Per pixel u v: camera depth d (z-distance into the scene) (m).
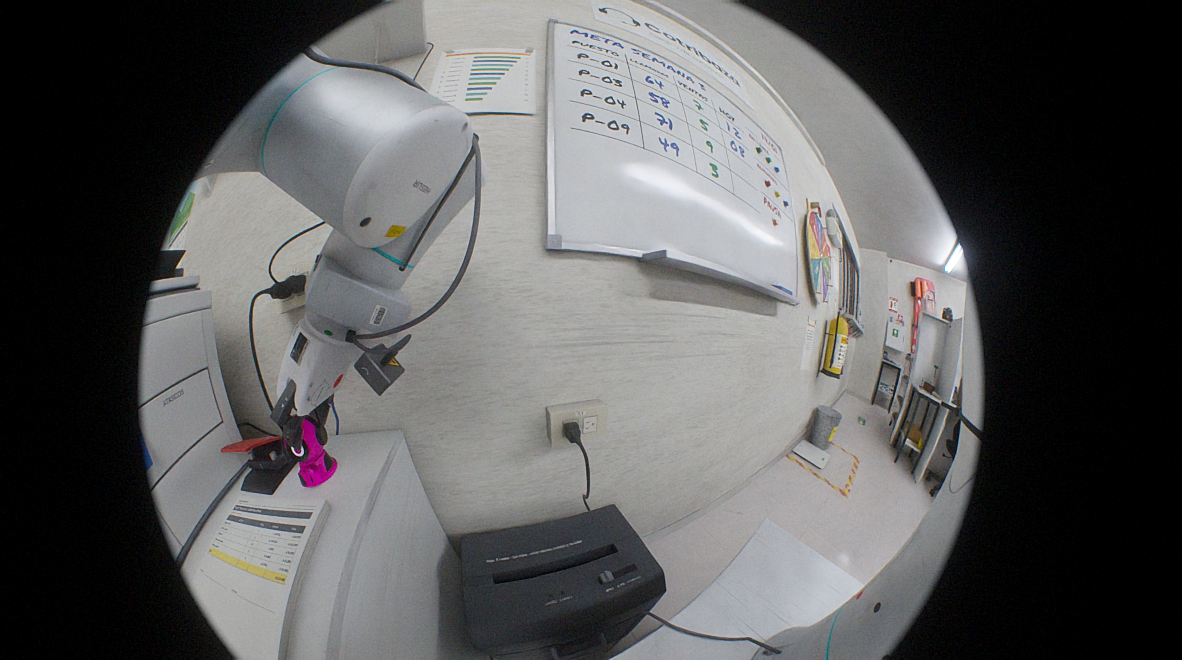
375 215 0.075
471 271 0.344
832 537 0.494
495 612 0.260
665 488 0.702
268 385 0.247
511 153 0.282
